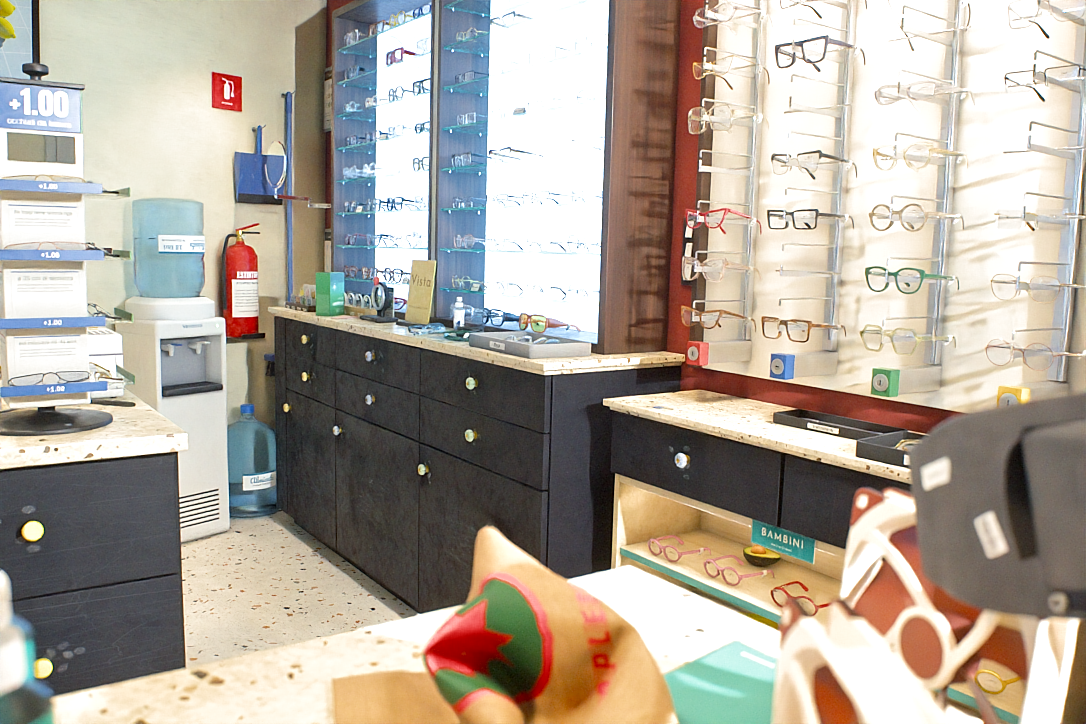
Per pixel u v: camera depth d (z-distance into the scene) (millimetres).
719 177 2263
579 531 2292
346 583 3191
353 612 2940
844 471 1650
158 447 1455
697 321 2320
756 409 2094
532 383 2224
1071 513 312
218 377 3622
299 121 4192
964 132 1733
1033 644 406
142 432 1472
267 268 4133
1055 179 1597
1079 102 1537
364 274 3840
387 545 2951
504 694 482
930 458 388
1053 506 319
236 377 4056
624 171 2313
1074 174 1553
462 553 2551
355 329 3013
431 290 2947
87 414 1540
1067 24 1561
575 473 2261
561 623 487
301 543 3600
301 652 611
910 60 1817
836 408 2036
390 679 555
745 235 2181
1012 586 341
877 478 1594
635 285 2381
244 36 3906
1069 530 312
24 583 1362
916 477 405
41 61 3226
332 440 3282
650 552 2198
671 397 2233
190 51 3706
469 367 2464
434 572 2694
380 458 2957
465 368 2482
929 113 1791
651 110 2341
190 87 3724
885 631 513
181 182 3738
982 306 1724
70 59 3310
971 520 360
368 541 3072
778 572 2078
